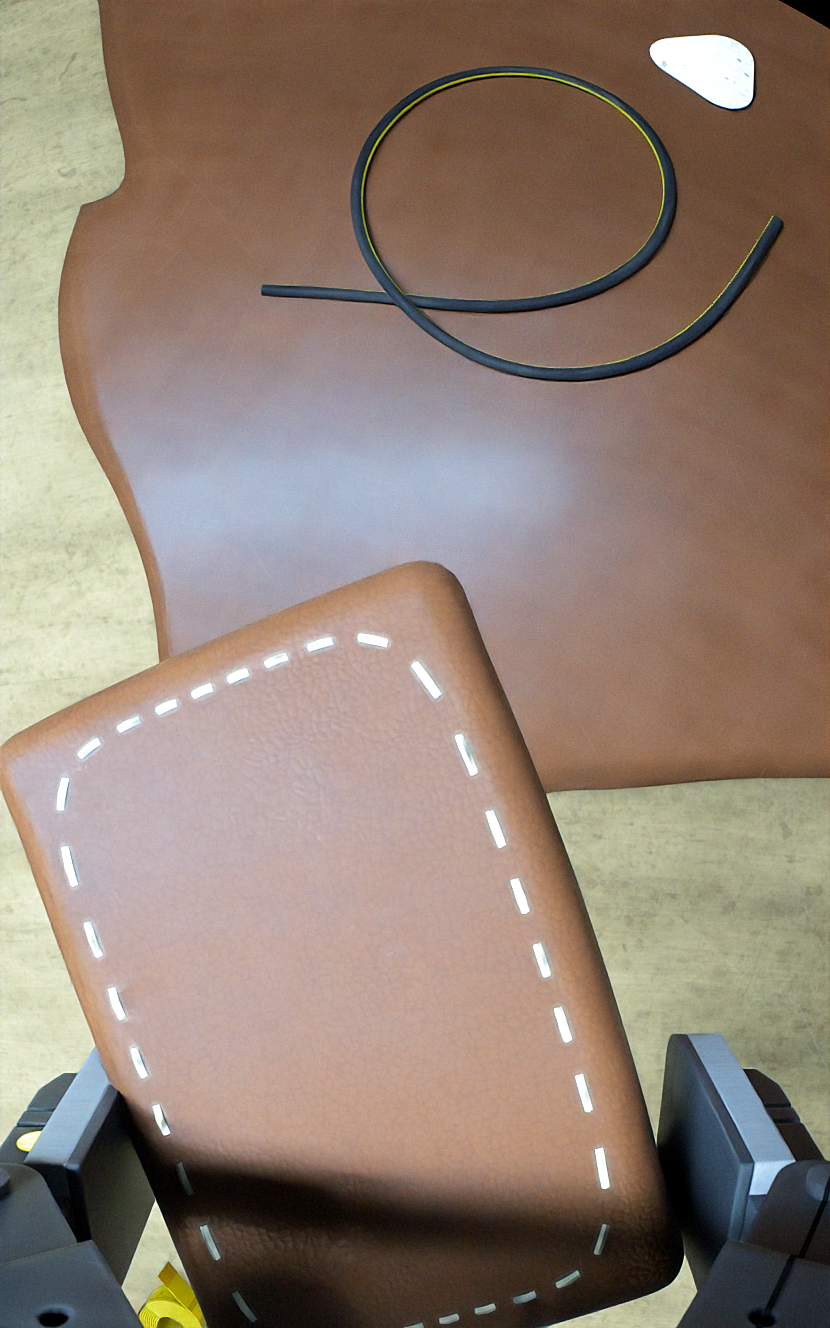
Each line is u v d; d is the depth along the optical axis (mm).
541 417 368
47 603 473
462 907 114
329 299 374
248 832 119
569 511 381
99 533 452
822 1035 426
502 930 113
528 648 410
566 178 315
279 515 421
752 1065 443
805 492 341
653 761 409
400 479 399
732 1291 75
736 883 417
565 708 414
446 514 399
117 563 455
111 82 347
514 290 348
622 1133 114
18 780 125
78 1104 127
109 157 370
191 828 120
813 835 397
